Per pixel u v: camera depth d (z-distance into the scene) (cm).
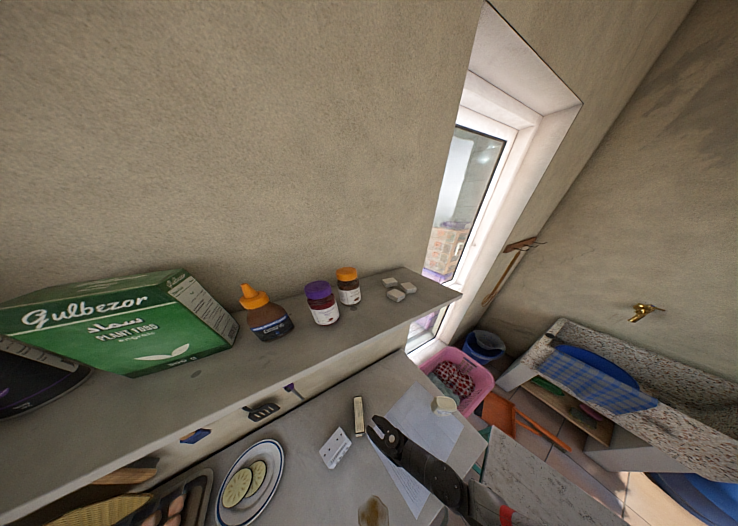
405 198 35.7
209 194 20.2
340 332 24.4
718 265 62.6
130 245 19.2
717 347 68.2
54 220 15.8
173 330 17.3
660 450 64.9
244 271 27.1
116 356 16.3
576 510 40.6
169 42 14.0
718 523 66.0
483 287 106.2
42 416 15.4
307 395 62.6
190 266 23.1
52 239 16.3
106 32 12.6
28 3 11.0
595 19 35.6
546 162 61.5
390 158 29.3
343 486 44.1
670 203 66.1
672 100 59.5
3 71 11.7
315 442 52.4
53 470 12.1
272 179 22.5
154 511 40.2
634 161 69.4
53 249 16.7
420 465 38.0
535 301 117.6
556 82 41.3
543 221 95.0
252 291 18.9
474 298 109.6
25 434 14.2
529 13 27.9
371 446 51.2
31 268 16.6
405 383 68.7
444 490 33.2
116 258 19.2
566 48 35.9
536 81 40.8
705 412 72.2
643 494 78.0
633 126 67.0
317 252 32.0
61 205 15.6
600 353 95.7
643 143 66.5
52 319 12.7
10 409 14.9
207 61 15.4
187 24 14.0
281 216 25.5
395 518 39.4
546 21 30.2
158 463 41.3
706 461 56.5
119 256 19.2
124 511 36.4
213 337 19.9
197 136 17.4
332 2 17.2
